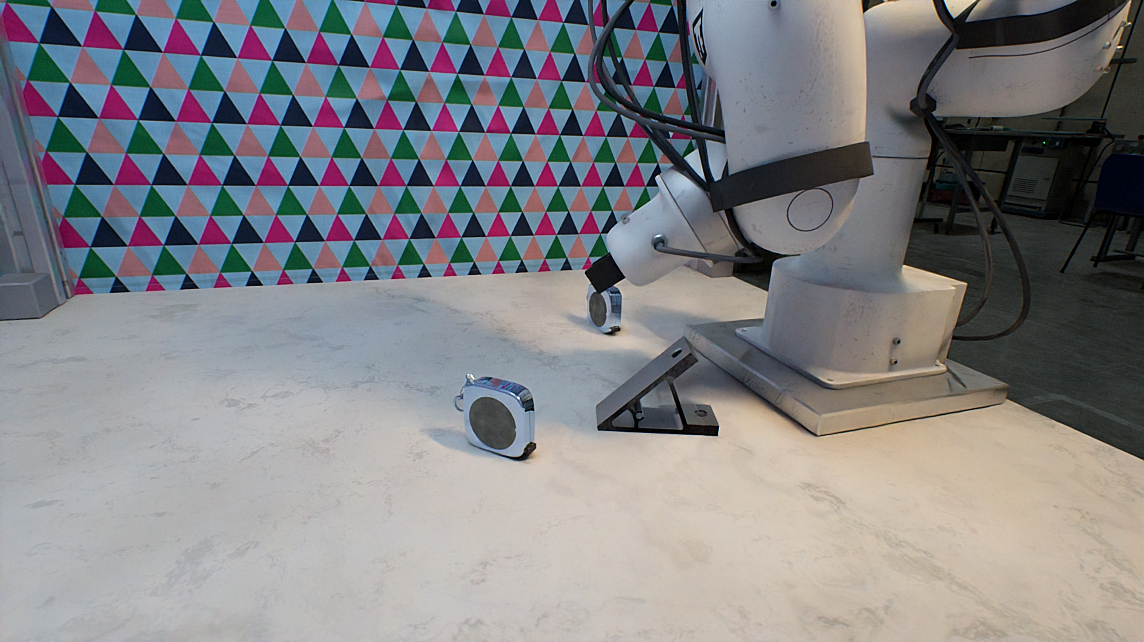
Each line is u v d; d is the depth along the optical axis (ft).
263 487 1.129
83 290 2.128
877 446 1.375
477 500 1.119
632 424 1.391
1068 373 7.940
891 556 1.027
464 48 2.293
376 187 2.350
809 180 1.060
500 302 2.261
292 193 2.254
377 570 0.942
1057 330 9.637
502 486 1.164
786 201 1.109
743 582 0.953
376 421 1.379
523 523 1.063
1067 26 1.077
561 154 2.566
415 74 2.264
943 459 1.335
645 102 2.620
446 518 1.067
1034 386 7.485
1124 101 20.692
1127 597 0.966
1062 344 9.013
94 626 0.826
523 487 1.164
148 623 0.833
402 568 0.948
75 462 1.181
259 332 1.866
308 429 1.333
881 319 1.516
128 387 1.485
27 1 1.831
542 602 0.896
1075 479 1.284
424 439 1.314
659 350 1.872
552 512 1.096
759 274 12.253
